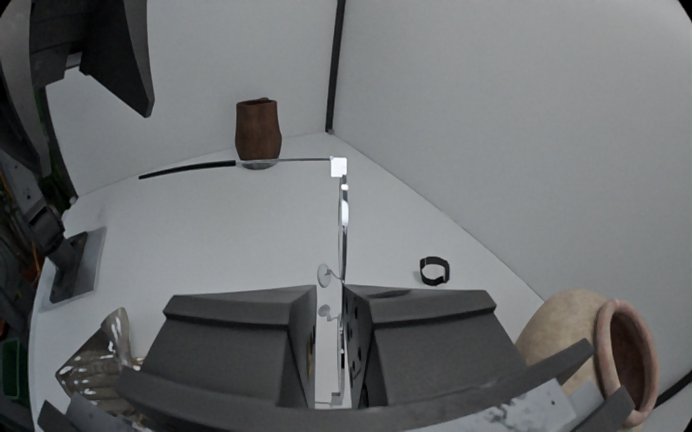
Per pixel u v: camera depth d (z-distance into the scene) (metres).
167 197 0.490
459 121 0.443
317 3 0.544
